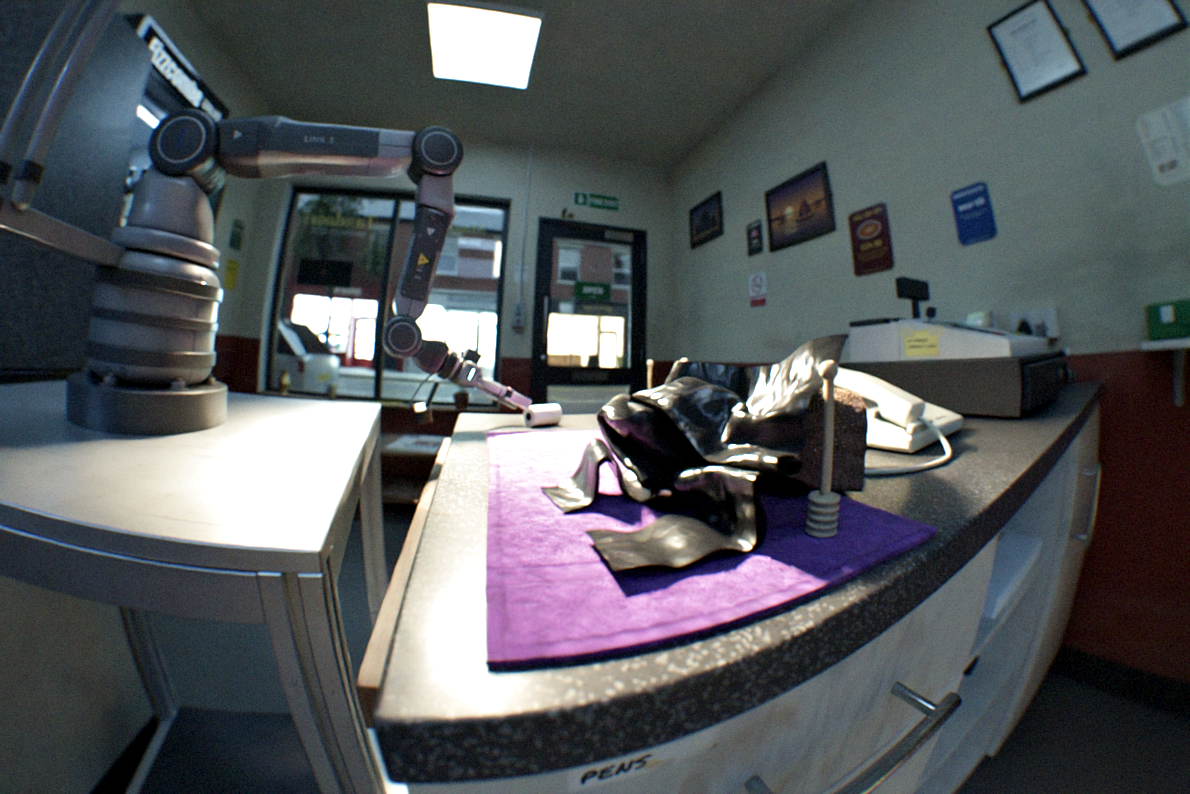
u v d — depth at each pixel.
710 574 0.161
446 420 2.439
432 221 0.516
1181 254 0.328
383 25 1.585
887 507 0.215
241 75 1.668
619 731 0.084
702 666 0.100
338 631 0.161
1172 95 0.289
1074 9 0.486
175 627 0.556
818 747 0.117
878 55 1.272
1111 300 0.517
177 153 0.285
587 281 2.913
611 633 0.118
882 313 1.314
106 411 0.192
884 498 0.232
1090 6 0.429
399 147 0.487
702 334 2.644
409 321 0.478
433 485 0.367
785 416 0.211
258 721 0.315
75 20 0.111
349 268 2.420
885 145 1.296
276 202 2.240
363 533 0.572
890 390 0.381
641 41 1.809
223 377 1.829
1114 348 0.500
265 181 2.224
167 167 0.279
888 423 0.367
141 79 0.469
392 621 0.147
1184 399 0.298
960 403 0.473
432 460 2.363
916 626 0.150
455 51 1.802
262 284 2.144
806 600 0.132
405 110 2.371
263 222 2.192
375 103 2.249
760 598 0.135
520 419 0.633
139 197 0.256
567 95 2.304
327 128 0.422
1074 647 0.357
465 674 0.092
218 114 1.022
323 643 0.139
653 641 0.114
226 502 0.168
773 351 1.938
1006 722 0.260
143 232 0.249
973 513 0.171
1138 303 0.442
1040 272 0.727
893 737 0.139
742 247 2.269
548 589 0.149
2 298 0.181
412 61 1.894
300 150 0.398
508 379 2.615
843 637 0.117
